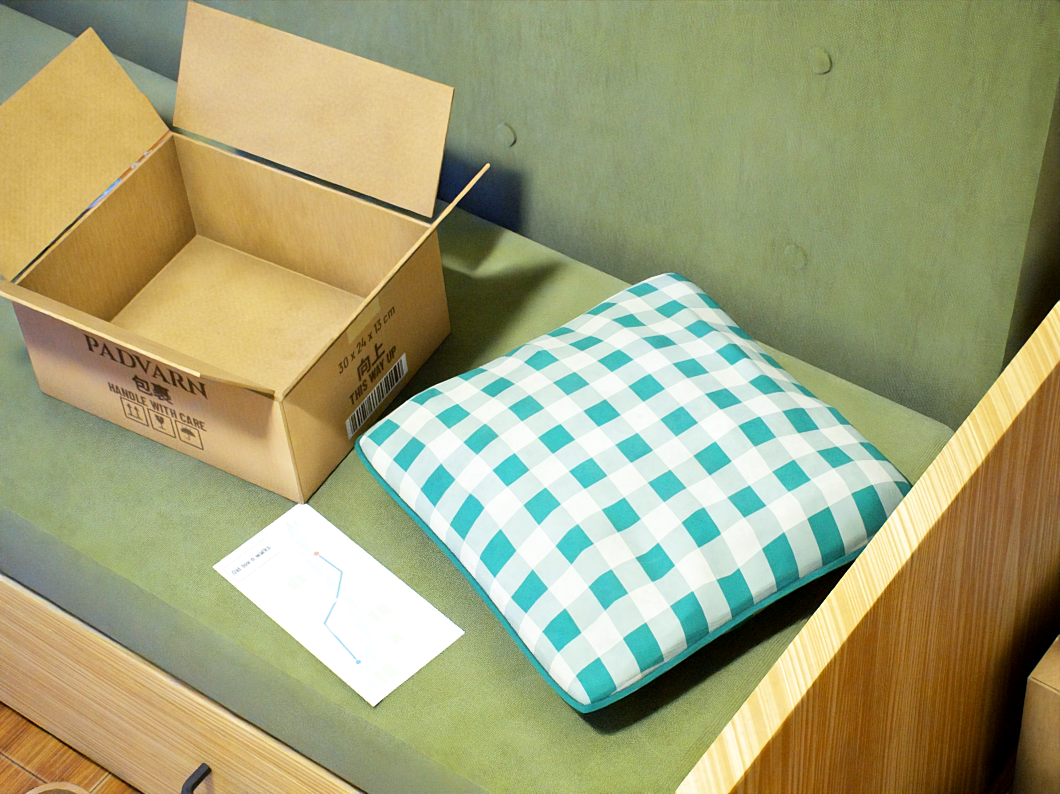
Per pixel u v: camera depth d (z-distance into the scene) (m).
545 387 1.867
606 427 1.828
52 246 2.019
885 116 1.909
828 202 1.992
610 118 2.100
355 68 1.997
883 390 2.060
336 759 1.873
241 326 2.113
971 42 1.822
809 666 1.630
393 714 1.804
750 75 1.975
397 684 1.818
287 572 1.907
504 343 2.080
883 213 1.961
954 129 1.873
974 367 1.983
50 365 2.033
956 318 1.968
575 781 1.744
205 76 2.080
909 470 1.940
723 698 1.788
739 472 1.799
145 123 2.098
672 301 1.974
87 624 2.060
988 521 1.833
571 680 1.727
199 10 2.066
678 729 1.771
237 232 2.167
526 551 1.779
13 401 2.072
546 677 1.745
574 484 1.792
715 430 1.819
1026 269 1.917
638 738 1.767
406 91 1.977
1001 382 1.811
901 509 1.726
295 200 2.082
